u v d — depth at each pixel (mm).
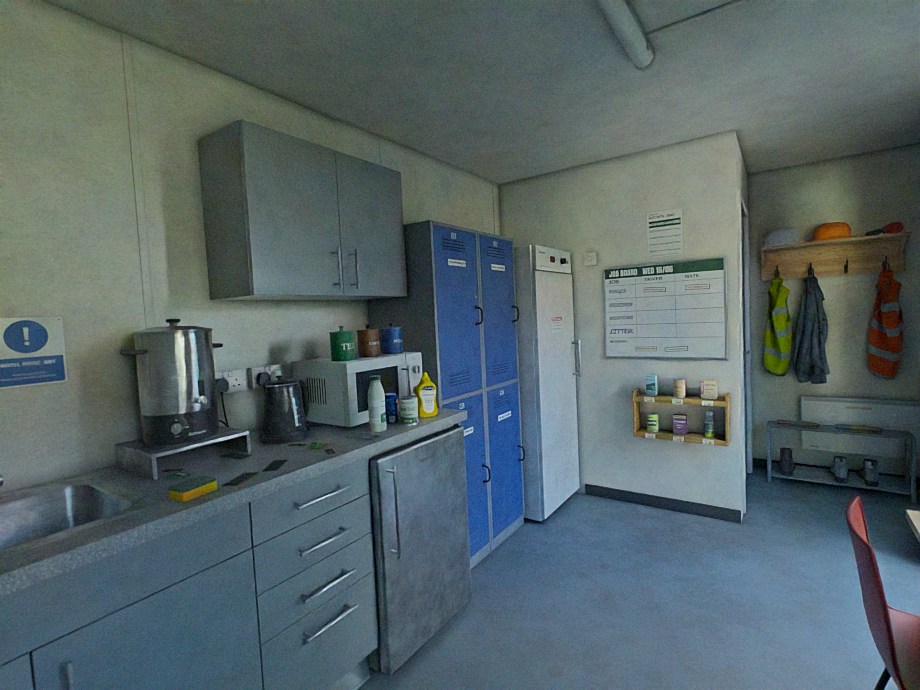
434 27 1591
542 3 1493
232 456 1532
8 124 1313
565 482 3145
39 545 960
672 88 2124
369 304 2431
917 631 1206
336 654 1529
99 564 1002
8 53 1314
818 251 3390
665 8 1548
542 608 2091
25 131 1342
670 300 2930
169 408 1432
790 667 1689
